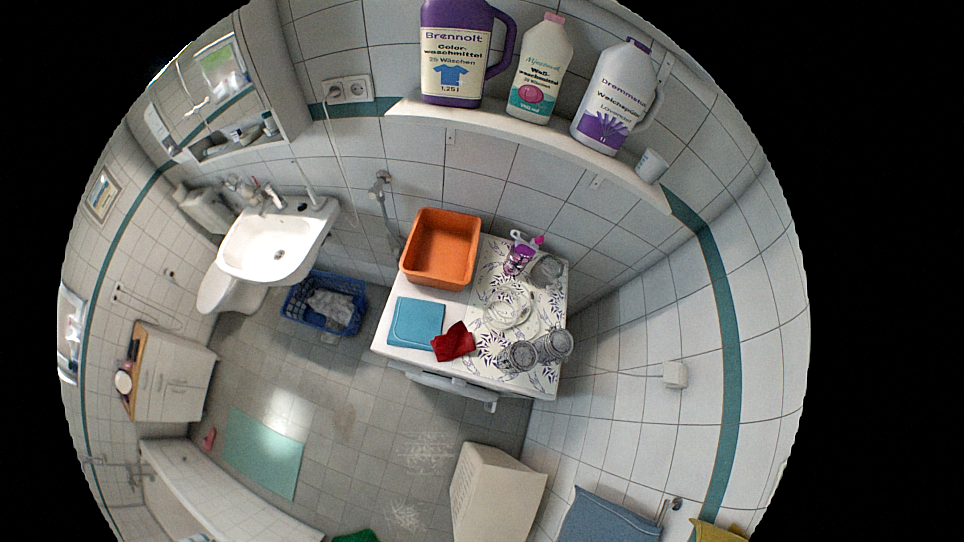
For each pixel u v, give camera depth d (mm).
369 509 1205
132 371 616
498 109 315
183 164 551
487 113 305
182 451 1021
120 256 465
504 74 277
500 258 727
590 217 566
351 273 1561
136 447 623
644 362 586
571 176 468
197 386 1176
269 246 913
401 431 1357
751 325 184
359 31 197
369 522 1179
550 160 451
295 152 588
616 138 244
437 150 528
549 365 630
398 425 1368
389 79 335
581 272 829
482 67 222
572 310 1143
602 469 613
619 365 716
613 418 662
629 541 289
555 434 1020
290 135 420
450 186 648
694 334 390
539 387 612
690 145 185
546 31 116
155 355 780
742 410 174
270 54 178
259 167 659
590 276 827
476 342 647
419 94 332
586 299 994
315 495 1213
